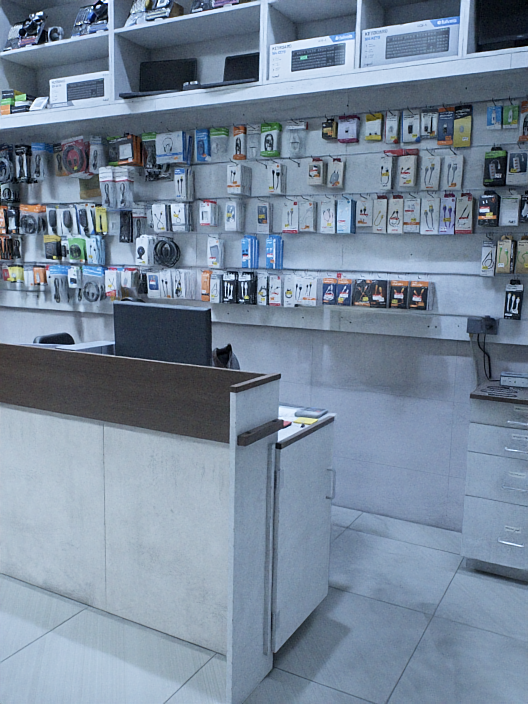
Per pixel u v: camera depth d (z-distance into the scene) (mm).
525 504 2695
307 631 2375
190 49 3706
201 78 3693
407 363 3310
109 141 3939
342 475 3564
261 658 2073
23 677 2081
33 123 3937
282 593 2098
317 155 3384
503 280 3009
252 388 1863
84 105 3725
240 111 3574
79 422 2423
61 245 4290
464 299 3106
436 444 3286
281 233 3546
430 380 3263
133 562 2372
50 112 3867
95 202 4181
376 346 3381
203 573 2218
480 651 2274
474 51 2822
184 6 3692
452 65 2727
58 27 3790
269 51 3161
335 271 3429
